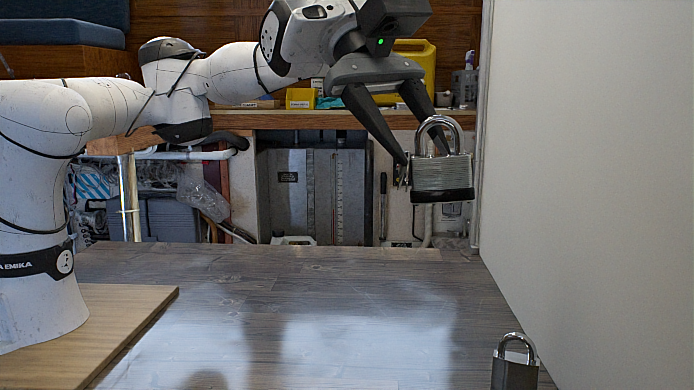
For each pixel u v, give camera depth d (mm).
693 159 367
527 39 788
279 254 1139
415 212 2319
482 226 1109
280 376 662
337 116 2223
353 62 543
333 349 730
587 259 551
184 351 724
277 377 660
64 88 669
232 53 839
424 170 512
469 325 802
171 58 919
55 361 673
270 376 662
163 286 924
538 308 715
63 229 753
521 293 801
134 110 893
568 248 606
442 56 2722
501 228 937
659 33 415
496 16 1003
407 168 509
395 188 2295
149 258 1113
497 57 989
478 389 634
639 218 442
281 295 917
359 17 521
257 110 2230
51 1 2631
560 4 645
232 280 988
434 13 2663
